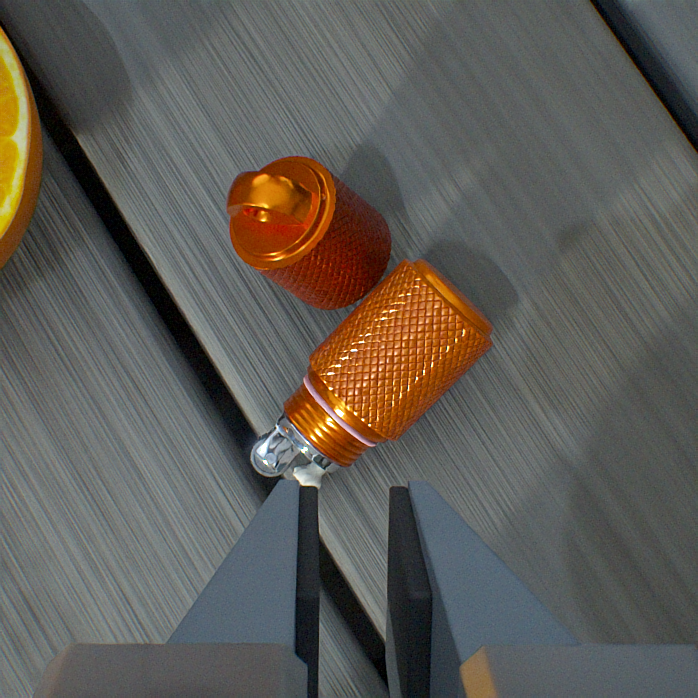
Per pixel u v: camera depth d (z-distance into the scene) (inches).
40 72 10.90
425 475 10.22
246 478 10.28
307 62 10.81
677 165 10.59
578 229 10.52
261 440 9.87
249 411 10.38
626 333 10.37
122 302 10.51
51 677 3.30
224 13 10.90
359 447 9.74
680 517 10.12
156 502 10.23
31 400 10.39
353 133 10.70
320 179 9.52
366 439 9.68
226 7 10.91
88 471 10.29
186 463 10.28
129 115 10.77
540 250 10.50
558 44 10.79
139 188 10.66
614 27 11.27
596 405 10.28
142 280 21.07
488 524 10.15
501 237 10.53
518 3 10.86
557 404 10.29
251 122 10.74
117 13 10.92
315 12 10.88
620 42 11.33
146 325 10.48
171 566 10.15
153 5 10.93
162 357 10.43
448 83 10.75
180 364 10.47
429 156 10.65
